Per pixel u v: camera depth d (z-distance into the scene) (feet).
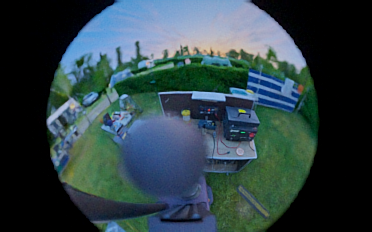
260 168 3.202
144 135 0.196
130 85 12.279
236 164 3.123
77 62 23.477
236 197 2.491
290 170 1.919
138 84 11.970
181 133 0.220
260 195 2.028
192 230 0.227
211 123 2.995
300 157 1.953
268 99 6.672
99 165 4.120
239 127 2.121
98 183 2.993
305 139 2.497
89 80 41.207
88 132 7.701
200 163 0.209
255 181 2.767
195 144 0.223
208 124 2.977
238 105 2.616
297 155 2.237
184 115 3.054
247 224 1.145
